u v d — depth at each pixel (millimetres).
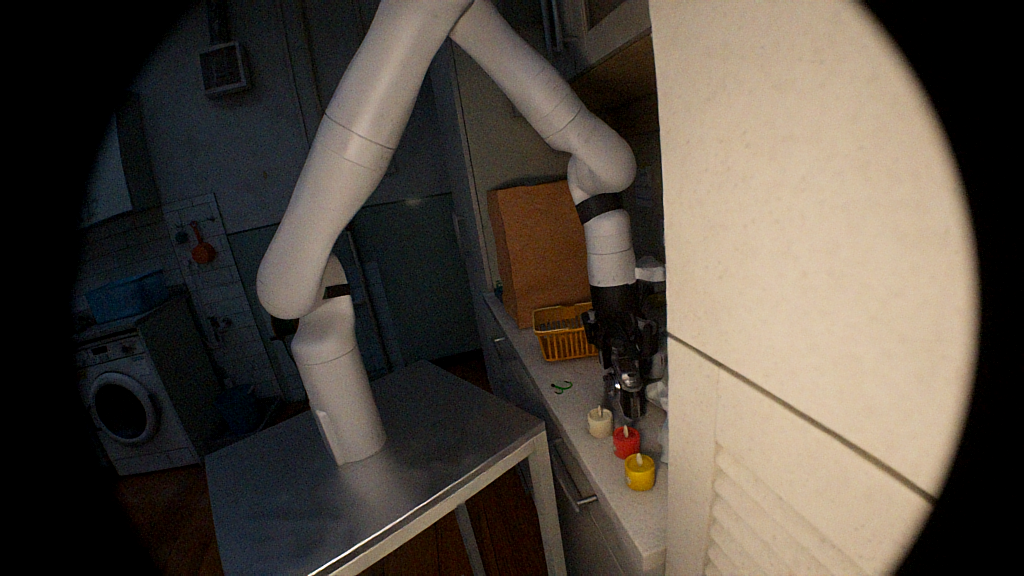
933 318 123
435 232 2567
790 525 218
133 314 1864
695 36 208
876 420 153
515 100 488
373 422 608
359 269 2472
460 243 1687
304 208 455
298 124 2188
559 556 722
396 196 2445
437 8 380
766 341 212
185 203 2126
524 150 1308
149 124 1950
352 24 2104
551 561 722
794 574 225
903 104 115
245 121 2105
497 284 1333
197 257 2161
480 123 1250
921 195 119
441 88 1505
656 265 580
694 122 229
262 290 492
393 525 470
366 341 2654
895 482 146
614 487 491
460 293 2724
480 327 2117
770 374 214
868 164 136
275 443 664
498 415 662
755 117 185
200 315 2321
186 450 1995
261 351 2483
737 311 231
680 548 362
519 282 995
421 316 2702
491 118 1254
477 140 1263
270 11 1966
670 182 267
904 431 140
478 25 456
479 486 558
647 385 653
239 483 567
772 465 224
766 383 218
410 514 485
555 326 1021
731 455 273
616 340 892
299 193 454
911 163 119
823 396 180
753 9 166
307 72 2119
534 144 1311
